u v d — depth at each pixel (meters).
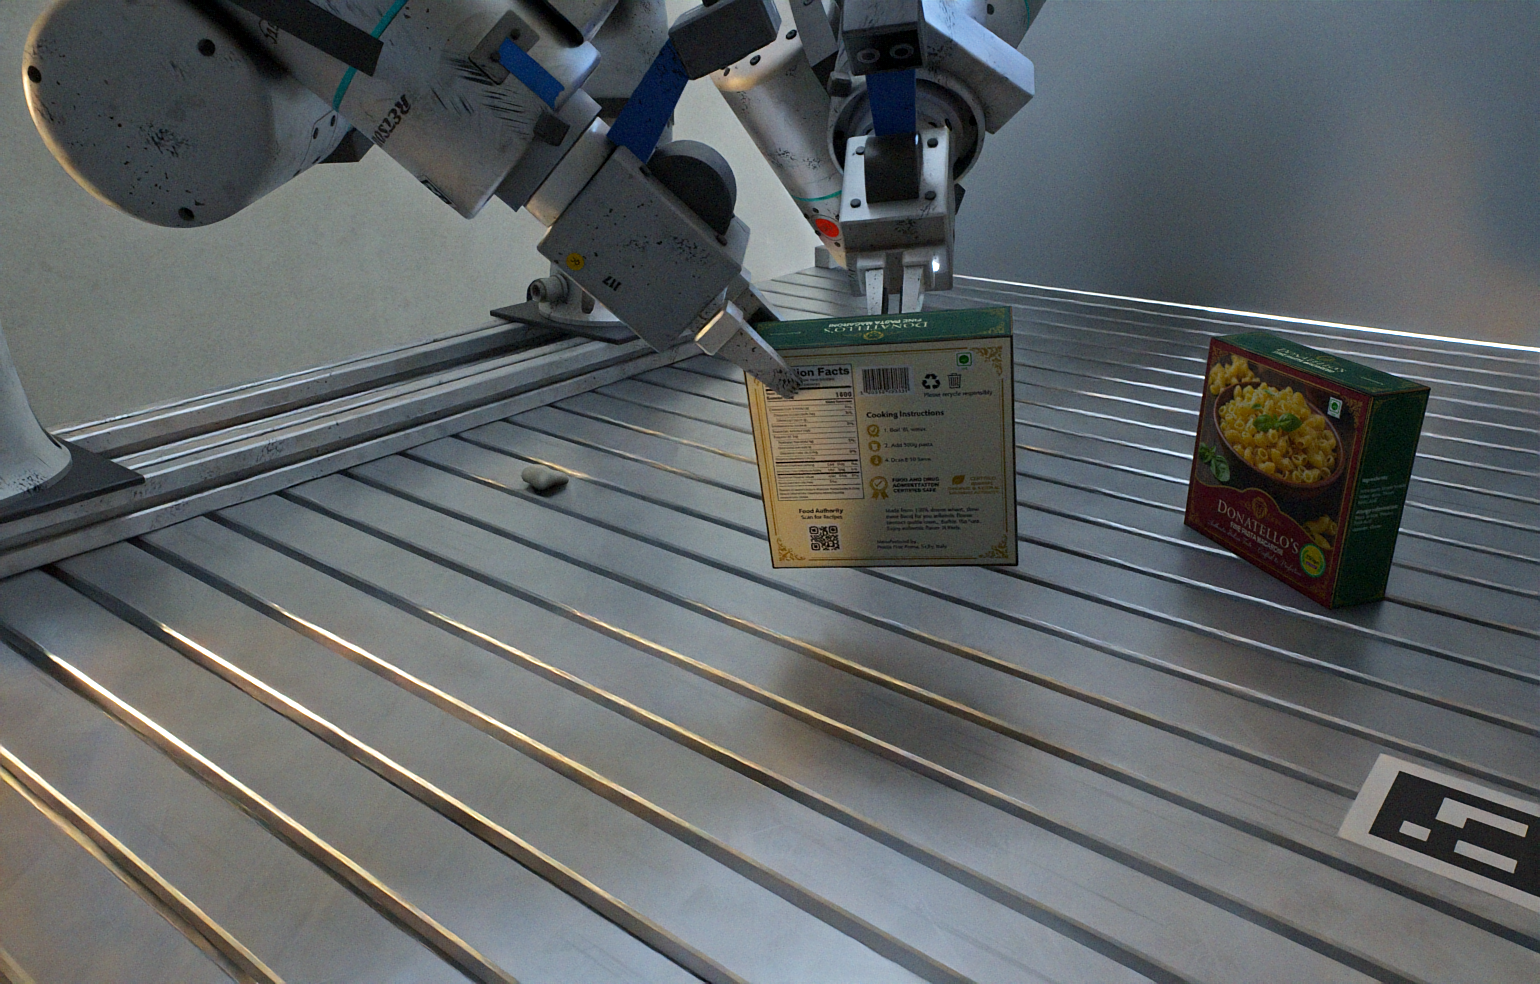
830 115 0.753
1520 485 0.864
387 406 0.943
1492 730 0.586
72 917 0.482
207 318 1.644
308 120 0.565
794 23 0.821
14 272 1.456
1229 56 1.263
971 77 0.726
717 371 1.161
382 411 0.939
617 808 0.534
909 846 0.513
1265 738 0.580
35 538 0.774
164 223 0.543
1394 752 0.569
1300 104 1.235
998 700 0.611
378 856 0.508
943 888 0.484
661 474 0.909
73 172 0.533
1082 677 0.631
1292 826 0.520
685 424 1.016
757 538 0.798
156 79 0.510
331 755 0.576
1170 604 0.705
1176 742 0.577
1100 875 0.491
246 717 0.609
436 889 0.489
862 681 0.629
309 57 0.506
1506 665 0.641
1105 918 0.469
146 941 0.468
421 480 0.904
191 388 1.649
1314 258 1.268
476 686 0.631
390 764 0.570
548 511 0.846
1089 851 0.505
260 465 0.879
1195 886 0.489
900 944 0.458
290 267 1.719
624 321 0.567
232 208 0.539
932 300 1.417
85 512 0.787
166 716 0.611
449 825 0.526
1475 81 1.142
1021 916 0.470
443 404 0.982
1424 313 1.221
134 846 0.519
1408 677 0.630
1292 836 0.514
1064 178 1.412
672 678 0.634
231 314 1.668
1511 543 0.777
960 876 0.499
